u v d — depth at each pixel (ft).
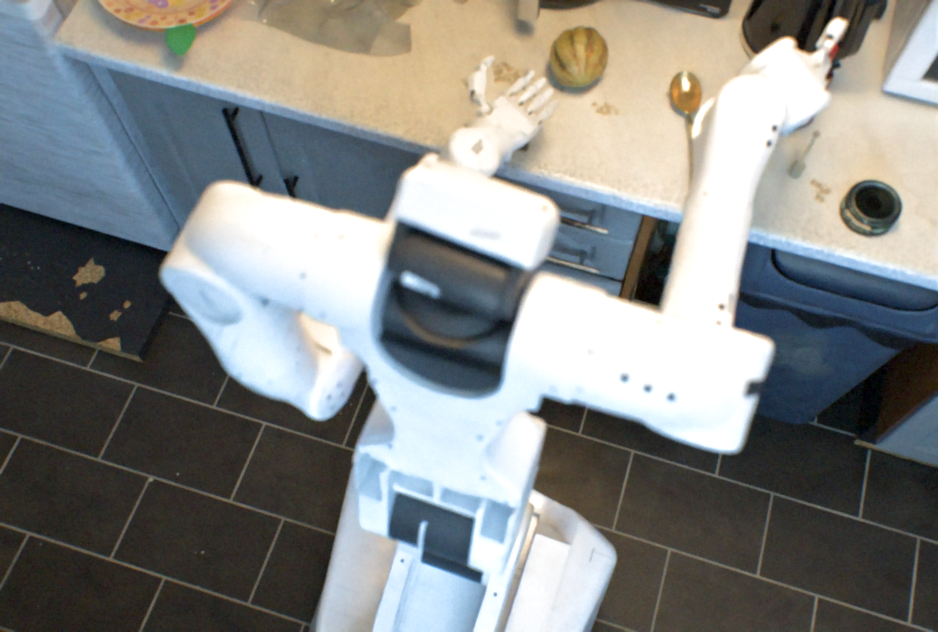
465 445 3.148
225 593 6.954
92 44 5.295
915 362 6.589
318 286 2.658
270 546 7.099
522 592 5.756
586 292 2.631
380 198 5.939
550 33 5.364
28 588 6.962
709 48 5.325
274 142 5.736
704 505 7.258
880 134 5.083
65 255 7.966
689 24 5.397
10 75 6.116
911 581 7.034
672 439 7.480
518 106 4.596
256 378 3.244
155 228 7.565
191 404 7.572
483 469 3.287
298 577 7.005
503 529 3.654
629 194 4.917
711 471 7.373
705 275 3.559
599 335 2.554
